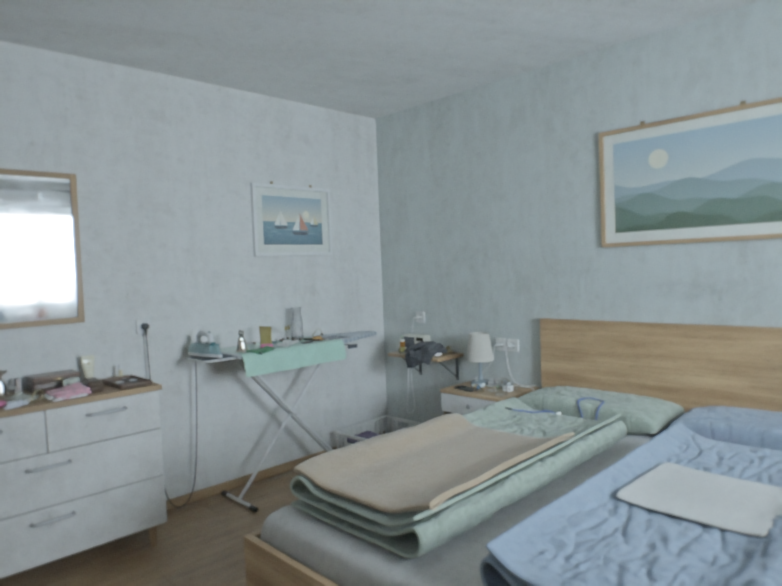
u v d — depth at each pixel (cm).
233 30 262.4
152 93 310.9
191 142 327.1
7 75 262.5
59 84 278.2
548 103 327.5
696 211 274.1
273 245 365.7
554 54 309.2
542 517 150.9
